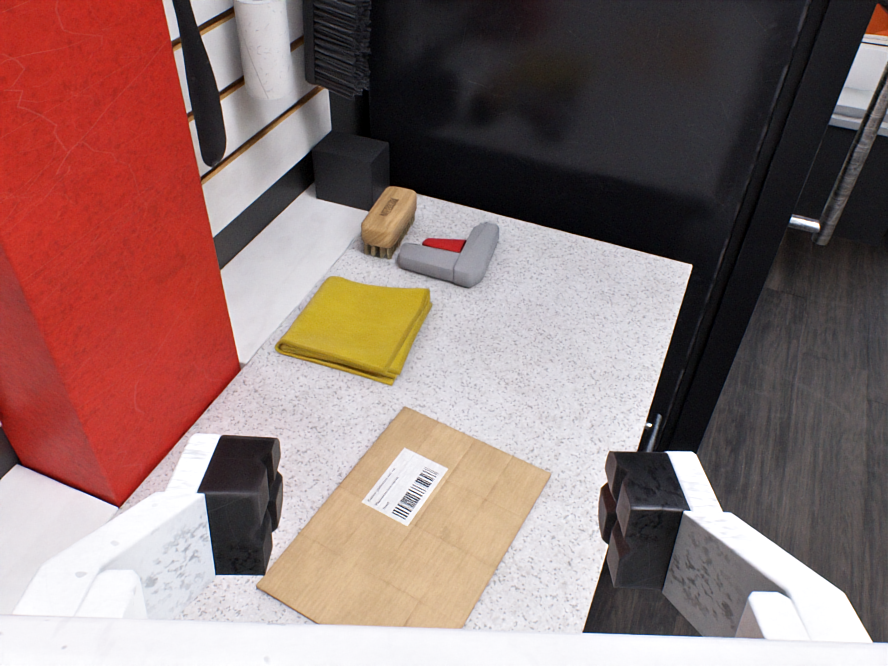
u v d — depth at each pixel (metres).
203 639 0.085
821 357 2.203
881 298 2.410
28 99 0.497
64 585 0.100
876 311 2.362
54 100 0.516
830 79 0.883
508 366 0.857
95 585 0.100
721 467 1.901
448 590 0.651
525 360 0.865
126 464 0.706
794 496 1.842
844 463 1.921
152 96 0.601
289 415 0.795
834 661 0.086
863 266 2.531
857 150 0.952
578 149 1.064
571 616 0.642
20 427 0.691
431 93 1.101
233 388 0.821
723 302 1.124
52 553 0.671
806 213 2.643
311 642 0.085
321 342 0.856
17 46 0.479
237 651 0.083
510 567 0.673
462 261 0.954
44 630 0.085
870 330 2.296
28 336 0.578
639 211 1.086
